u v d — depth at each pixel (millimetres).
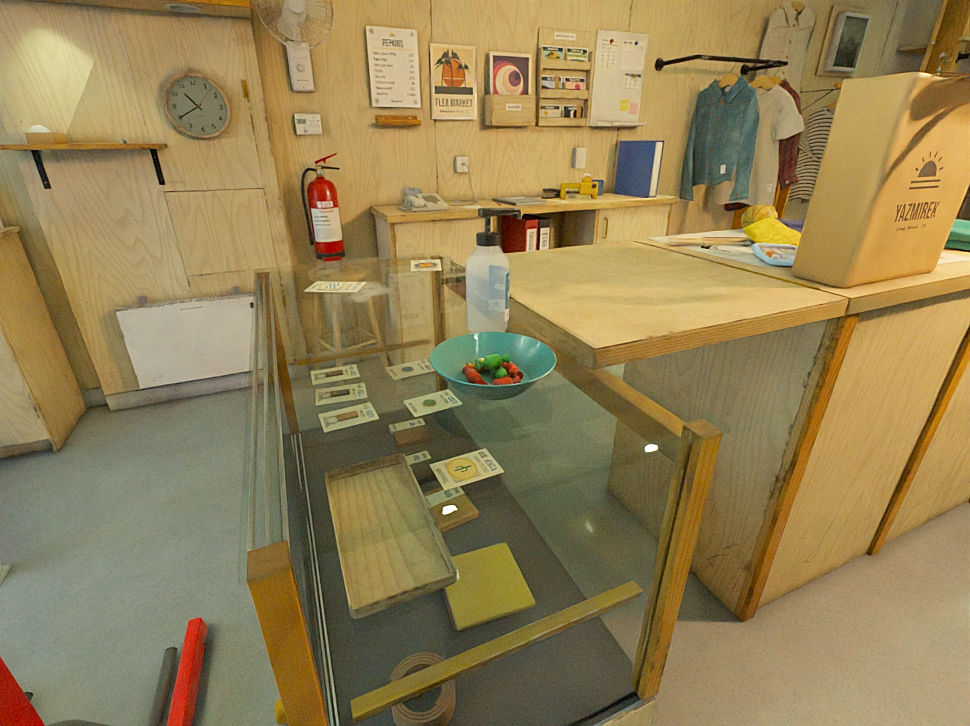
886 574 1417
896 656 1192
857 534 1397
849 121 880
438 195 2654
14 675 1163
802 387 1017
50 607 1334
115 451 2008
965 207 1550
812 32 3176
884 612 1303
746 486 1193
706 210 3483
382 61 2278
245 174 2165
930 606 1319
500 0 2404
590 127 2865
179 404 2367
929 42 3400
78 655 1208
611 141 2958
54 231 1972
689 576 1415
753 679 1144
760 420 1125
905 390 1165
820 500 1209
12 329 1830
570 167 2913
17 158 1844
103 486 1803
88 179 1952
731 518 1254
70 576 1429
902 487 1368
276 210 2270
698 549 1386
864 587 1376
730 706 1090
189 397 2431
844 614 1299
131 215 2054
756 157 2991
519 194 2846
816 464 1125
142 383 2246
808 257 988
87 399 2335
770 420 1101
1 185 1928
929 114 850
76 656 1205
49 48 1766
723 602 1329
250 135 2116
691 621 1283
